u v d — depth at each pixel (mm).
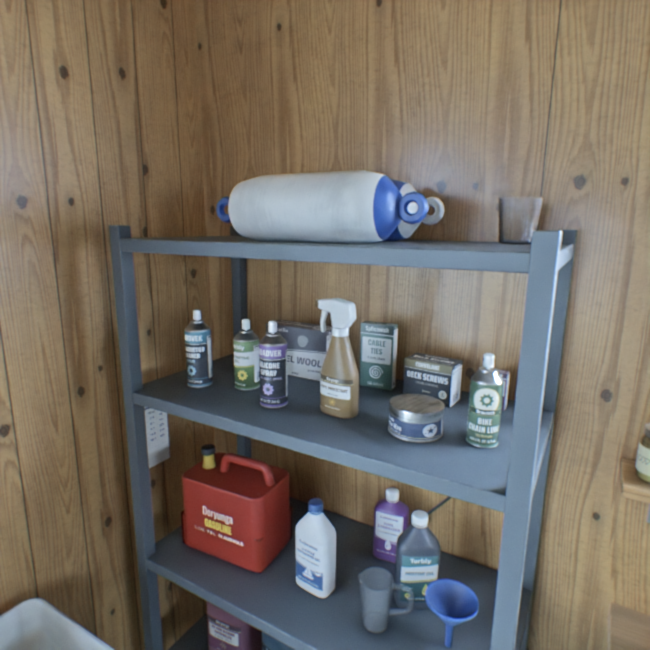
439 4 1079
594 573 1129
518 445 711
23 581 1169
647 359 996
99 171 1218
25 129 1055
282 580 1204
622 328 1010
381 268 1268
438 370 1093
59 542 1240
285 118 1336
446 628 1011
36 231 1100
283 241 999
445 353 1220
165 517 1558
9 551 1131
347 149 1257
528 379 686
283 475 1300
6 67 1008
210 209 1538
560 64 982
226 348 1612
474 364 1186
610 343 1026
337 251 811
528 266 661
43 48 1068
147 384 1234
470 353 1186
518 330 1118
